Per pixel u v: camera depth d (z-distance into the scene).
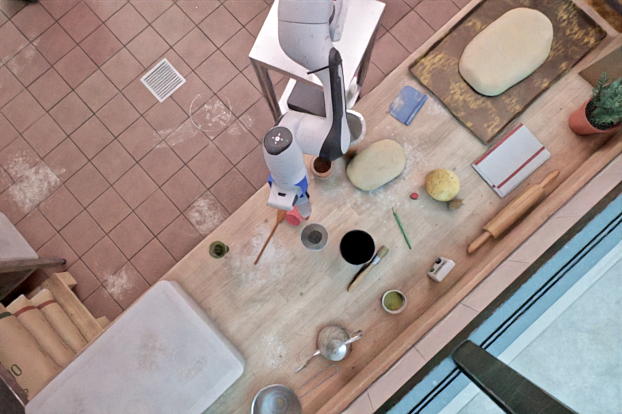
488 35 1.404
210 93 2.400
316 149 0.949
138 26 2.453
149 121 2.393
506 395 0.761
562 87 1.430
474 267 1.353
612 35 1.443
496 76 1.386
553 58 1.439
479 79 1.395
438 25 2.400
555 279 1.053
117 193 2.359
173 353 1.278
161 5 2.462
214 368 1.271
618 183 1.139
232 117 2.382
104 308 2.296
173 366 1.275
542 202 1.379
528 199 1.341
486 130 1.421
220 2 2.455
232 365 1.268
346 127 0.944
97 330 2.165
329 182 1.420
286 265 1.397
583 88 1.427
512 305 1.058
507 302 1.059
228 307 1.389
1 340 1.738
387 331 1.366
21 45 2.463
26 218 2.358
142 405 1.266
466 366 0.950
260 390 1.304
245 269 1.400
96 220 2.345
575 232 1.085
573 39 1.444
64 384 1.279
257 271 1.398
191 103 2.397
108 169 2.373
